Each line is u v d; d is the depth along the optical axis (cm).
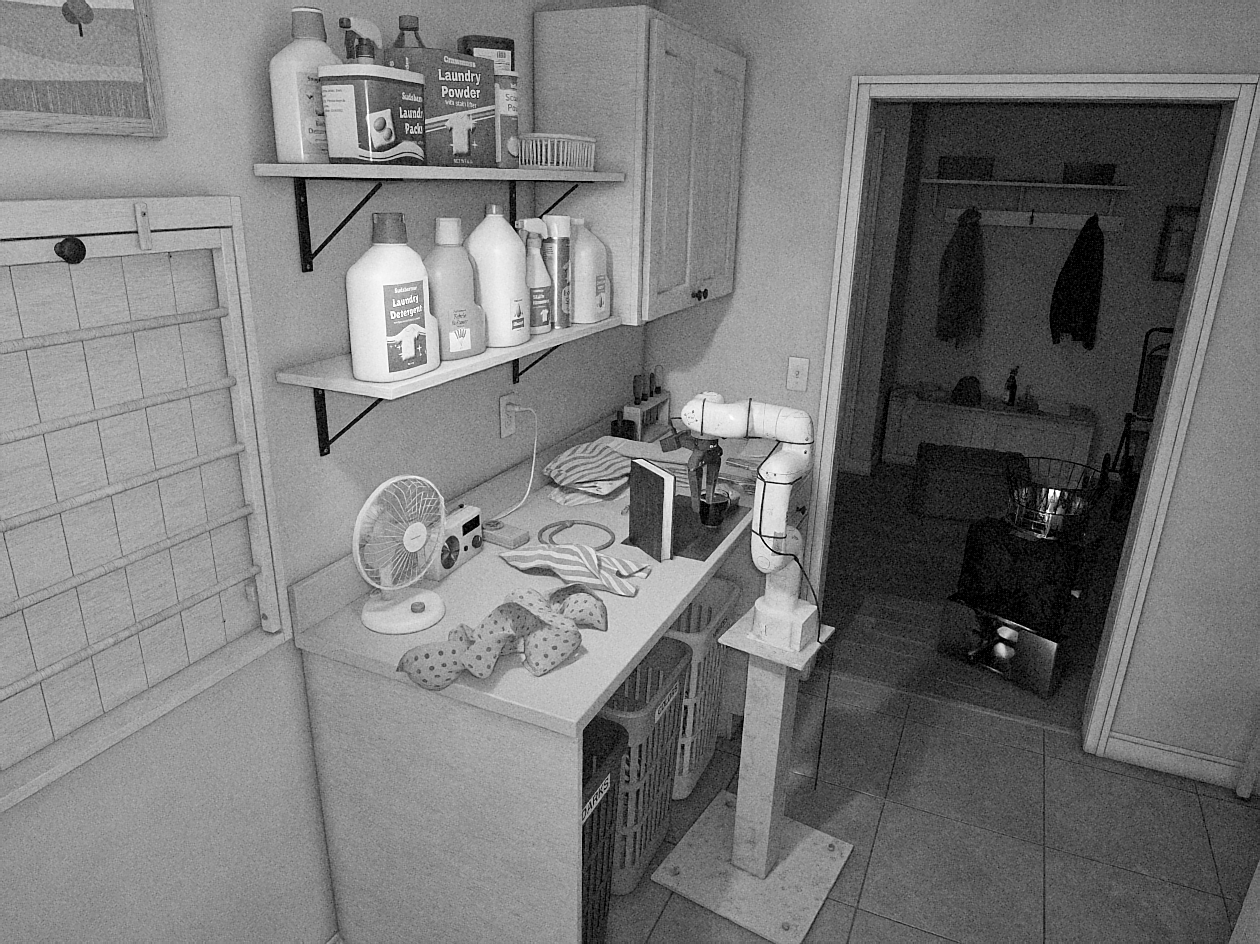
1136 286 510.2
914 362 579.8
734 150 262.2
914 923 212.7
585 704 146.6
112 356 122.6
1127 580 258.7
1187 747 265.8
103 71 114.2
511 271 173.1
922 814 250.5
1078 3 221.9
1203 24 211.8
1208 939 208.0
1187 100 220.1
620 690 239.7
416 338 148.6
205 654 146.8
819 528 297.0
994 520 324.0
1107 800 257.2
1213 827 246.1
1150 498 249.1
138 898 142.3
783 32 255.4
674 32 207.4
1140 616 260.7
